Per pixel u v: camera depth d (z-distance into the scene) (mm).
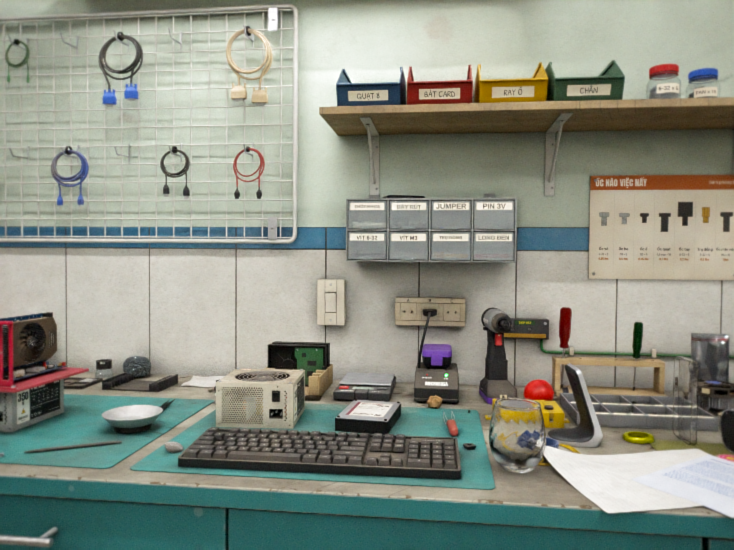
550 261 1520
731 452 1012
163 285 1648
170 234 1641
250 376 1253
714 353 1341
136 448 1012
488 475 900
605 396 1334
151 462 945
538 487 860
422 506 819
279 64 1591
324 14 1573
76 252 1677
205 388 1476
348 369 1591
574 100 1291
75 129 1667
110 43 1579
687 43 1466
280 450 942
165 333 1651
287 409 1134
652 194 1482
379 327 1578
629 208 1489
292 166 1595
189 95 1624
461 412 1261
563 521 797
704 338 1341
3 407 1101
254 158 1607
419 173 1554
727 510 781
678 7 1466
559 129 1380
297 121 1569
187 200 1608
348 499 832
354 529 846
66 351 1690
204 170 1625
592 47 1493
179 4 1621
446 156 1544
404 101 1475
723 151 1462
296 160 1568
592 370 1514
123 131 1650
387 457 919
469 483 868
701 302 1478
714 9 1456
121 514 888
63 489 884
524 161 1521
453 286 1551
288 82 1590
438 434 1104
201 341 1639
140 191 1649
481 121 1397
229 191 1618
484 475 900
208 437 997
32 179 1687
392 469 890
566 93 1287
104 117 1635
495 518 808
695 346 1346
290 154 1594
